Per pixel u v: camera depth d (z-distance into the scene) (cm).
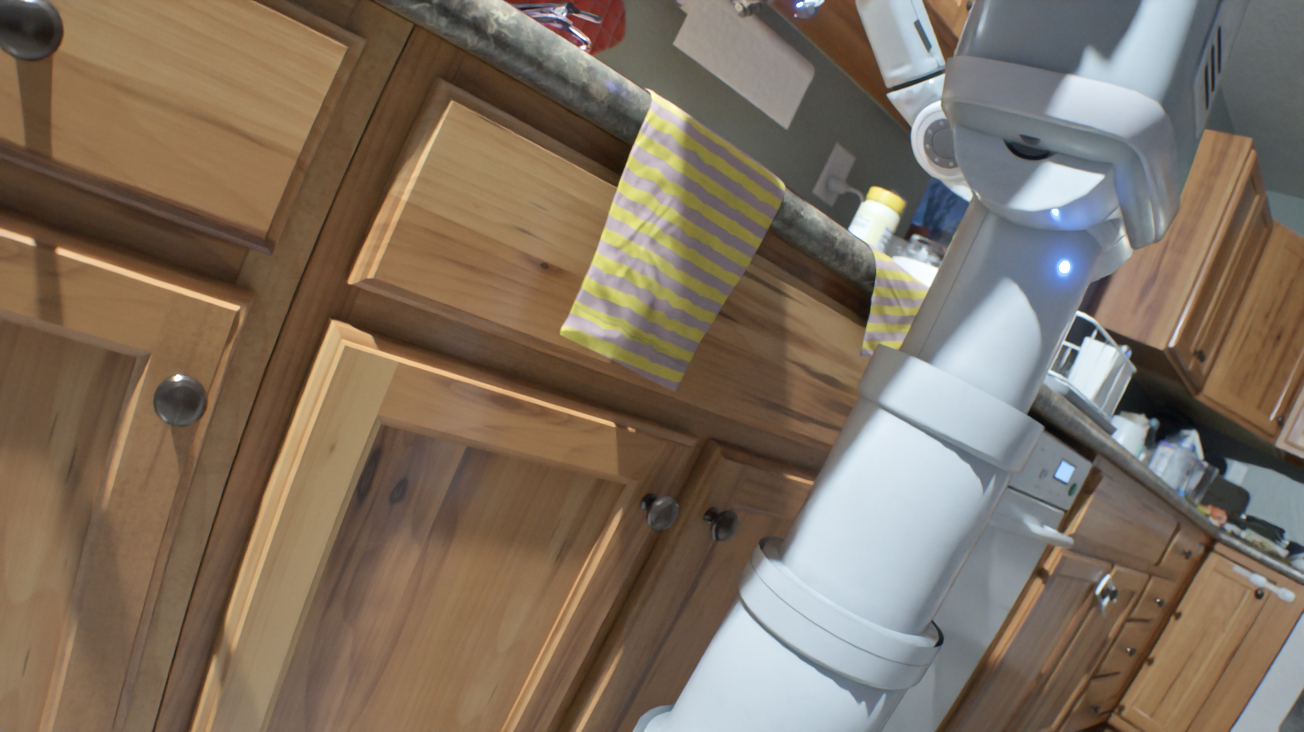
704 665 50.4
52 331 38.5
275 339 48.0
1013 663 150.6
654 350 60.0
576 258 56.2
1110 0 37.6
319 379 49.1
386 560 57.4
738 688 46.8
